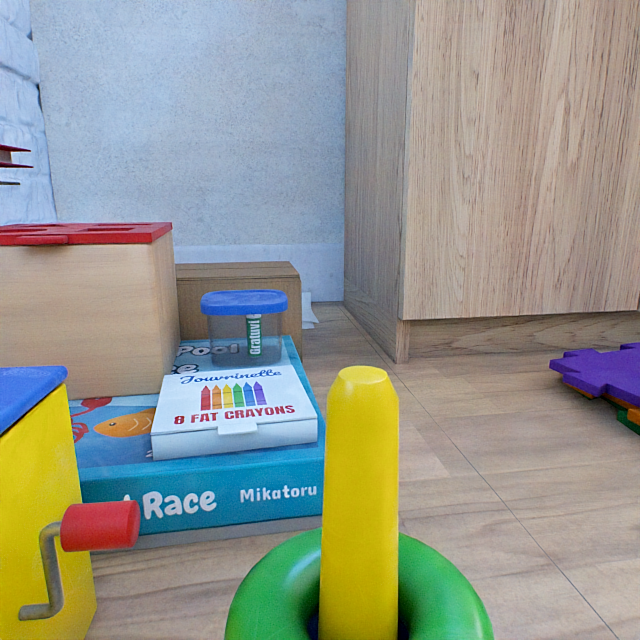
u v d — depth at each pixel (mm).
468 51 531
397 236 599
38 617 177
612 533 316
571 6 537
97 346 381
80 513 168
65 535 165
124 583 276
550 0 532
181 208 922
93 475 284
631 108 577
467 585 190
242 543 307
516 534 315
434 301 598
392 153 605
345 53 900
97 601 263
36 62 820
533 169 576
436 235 577
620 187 599
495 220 584
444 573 194
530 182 579
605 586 273
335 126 929
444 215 573
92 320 375
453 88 539
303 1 868
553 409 498
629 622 250
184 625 249
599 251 616
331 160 943
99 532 166
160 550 301
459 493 358
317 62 896
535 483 371
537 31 538
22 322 366
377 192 680
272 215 951
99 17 825
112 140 875
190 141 895
